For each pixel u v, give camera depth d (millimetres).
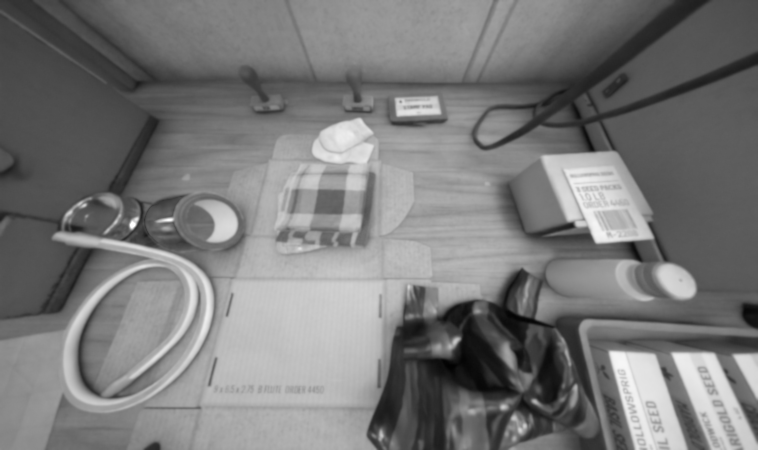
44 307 241
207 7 300
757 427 188
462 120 362
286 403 220
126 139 315
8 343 241
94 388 224
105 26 325
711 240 208
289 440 209
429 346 171
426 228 292
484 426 143
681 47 230
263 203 302
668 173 240
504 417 144
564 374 172
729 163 197
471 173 324
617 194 226
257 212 297
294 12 305
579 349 215
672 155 236
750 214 185
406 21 315
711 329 212
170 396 222
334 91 387
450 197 309
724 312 253
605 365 204
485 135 351
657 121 250
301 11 304
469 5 296
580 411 161
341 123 347
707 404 187
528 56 365
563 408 163
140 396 211
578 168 238
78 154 266
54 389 226
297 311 251
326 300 255
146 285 262
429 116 348
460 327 243
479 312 246
